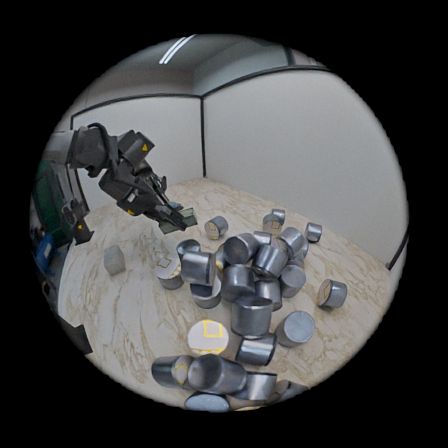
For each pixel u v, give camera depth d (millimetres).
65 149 78
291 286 218
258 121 525
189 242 336
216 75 1629
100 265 303
